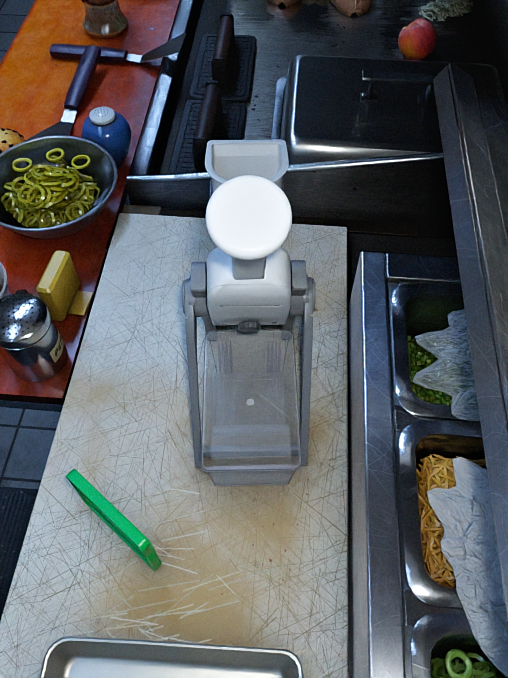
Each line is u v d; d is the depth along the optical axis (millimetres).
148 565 616
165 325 786
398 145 921
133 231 879
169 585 608
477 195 429
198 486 666
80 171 942
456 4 1249
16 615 592
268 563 620
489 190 444
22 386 763
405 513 554
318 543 632
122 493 661
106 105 1086
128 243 866
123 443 694
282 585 608
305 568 618
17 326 692
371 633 497
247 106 1076
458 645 524
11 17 2949
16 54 1174
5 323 694
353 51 1174
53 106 1084
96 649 563
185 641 580
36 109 1078
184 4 1254
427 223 968
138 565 619
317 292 818
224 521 644
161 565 619
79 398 726
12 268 872
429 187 906
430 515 580
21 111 1075
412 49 1117
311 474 674
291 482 669
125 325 786
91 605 597
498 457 328
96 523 643
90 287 853
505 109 537
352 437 684
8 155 904
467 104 495
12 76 1134
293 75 1024
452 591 517
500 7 1153
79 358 758
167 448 691
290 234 877
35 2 1283
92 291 849
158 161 1029
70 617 591
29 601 599
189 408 719
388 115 960
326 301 809
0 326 693
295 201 952
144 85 1120
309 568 618
